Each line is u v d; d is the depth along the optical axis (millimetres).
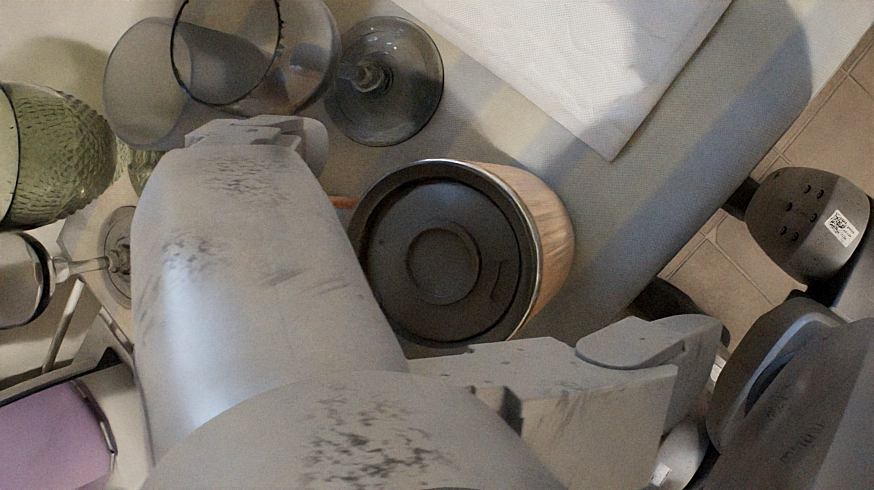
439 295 285
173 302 91
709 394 625
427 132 388
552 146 364
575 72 352
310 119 220
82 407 439
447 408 74
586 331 374
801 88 317
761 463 265
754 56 320
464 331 283
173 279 93
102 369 483
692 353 142
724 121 331
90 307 780
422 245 285
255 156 129
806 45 310
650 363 129
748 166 335
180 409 82
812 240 473
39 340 731
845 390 231
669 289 1165
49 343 755
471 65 374
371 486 57
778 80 319
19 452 379
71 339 794
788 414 279
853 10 299
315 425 66
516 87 363
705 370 154
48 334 740
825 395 248
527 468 66
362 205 284
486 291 278
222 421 70
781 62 316
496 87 371
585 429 117
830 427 211
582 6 345
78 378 455
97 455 433
